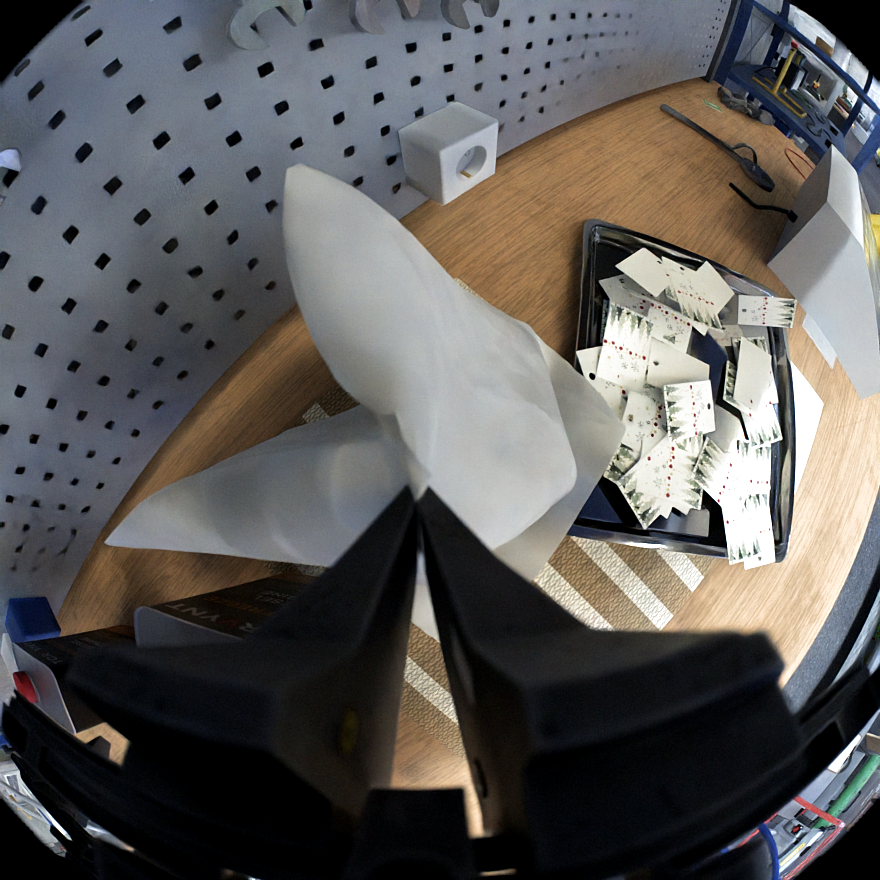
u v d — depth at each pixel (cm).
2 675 19.7
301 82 17.2
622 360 34.2
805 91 56.2
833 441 33.2
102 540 35.7
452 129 26.9
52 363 17.7
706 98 47.0
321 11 12.2
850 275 25.0
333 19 13.4
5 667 20.7
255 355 38.5
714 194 40.5
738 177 41.5
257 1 7.7
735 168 41.9
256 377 38.0
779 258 35.2
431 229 40.2
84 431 24.4
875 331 25.2
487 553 6.8
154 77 9.4
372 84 21.0
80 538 30.8
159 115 12.1
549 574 32.8
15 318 12.5
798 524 31.9
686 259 36.9
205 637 14.8
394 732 6.4
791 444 31.7
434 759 30.2
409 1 12.5
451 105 27.7
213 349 32.6
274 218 26.6
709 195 40.5
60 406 20.5
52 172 8.7
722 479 32.1
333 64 17.3
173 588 34.4
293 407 37.2
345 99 21.0
